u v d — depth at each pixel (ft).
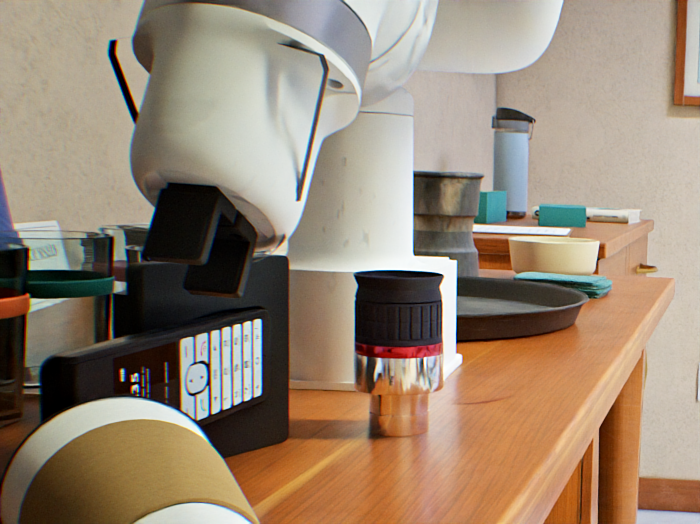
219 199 1.259
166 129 1.207
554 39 10.871
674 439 11.404
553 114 10.980
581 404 2.375
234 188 1.245
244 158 1.241
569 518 6.906
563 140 11.012
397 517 1.570
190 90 1.221
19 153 3.838
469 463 1.869
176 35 1.247
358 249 2.443
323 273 2.370
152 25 1.271
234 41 1.249
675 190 11.027
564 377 2.672
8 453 1.814
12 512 1.156
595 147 11.006
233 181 1.239
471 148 10.121
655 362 11.295
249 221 1.342
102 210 4.351
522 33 2.436
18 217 3.849
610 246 6.810
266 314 1.869
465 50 2.456
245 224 1.323
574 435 2.199
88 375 1.408
